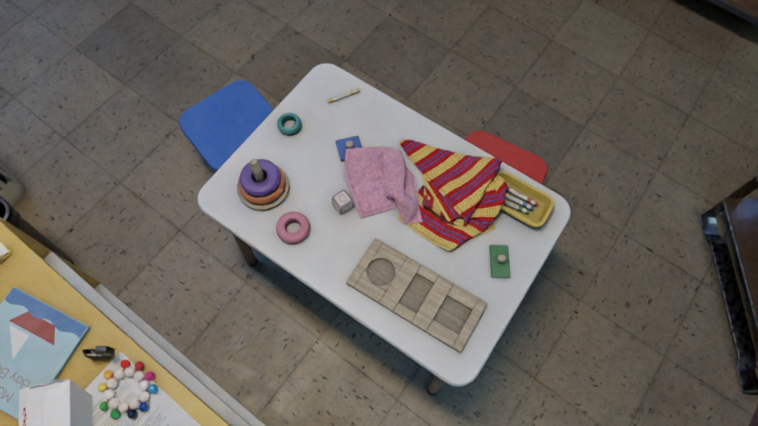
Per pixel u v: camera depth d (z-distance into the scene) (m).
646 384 1.642
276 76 2.098
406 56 2.150
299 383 1.628
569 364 1.664
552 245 1.291
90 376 1.014
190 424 0.983
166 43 2.158
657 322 1.723
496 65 2.139
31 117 2.003
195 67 2.110
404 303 1.222
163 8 2.235
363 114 1.436
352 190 1.330
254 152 1.383
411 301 1.224
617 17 2.259
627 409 1.611
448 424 1.587
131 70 2.100
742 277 1.790
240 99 1.714
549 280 1.775
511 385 1.635
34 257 1.110
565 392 1.629
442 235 1.293
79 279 1.370
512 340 1.692
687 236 1.849
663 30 2.235
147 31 2.182
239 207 1.318
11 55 2.123
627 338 1.700
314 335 1.688
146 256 1.785
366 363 1.656
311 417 1.588
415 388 1.627
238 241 1.574
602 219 1.870
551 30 2.221
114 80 2.079
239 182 1.298
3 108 2.018
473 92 2.083
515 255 1.279
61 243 1.798
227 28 2.195
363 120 1.428
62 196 1.870
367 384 1.630
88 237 1.809
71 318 1.047
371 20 2.225
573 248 1.824
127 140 1.968
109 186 1.889
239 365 1.646
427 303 1.214
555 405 1.613
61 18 2.206
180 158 1.941
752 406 1.618
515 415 1.600
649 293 1.762
